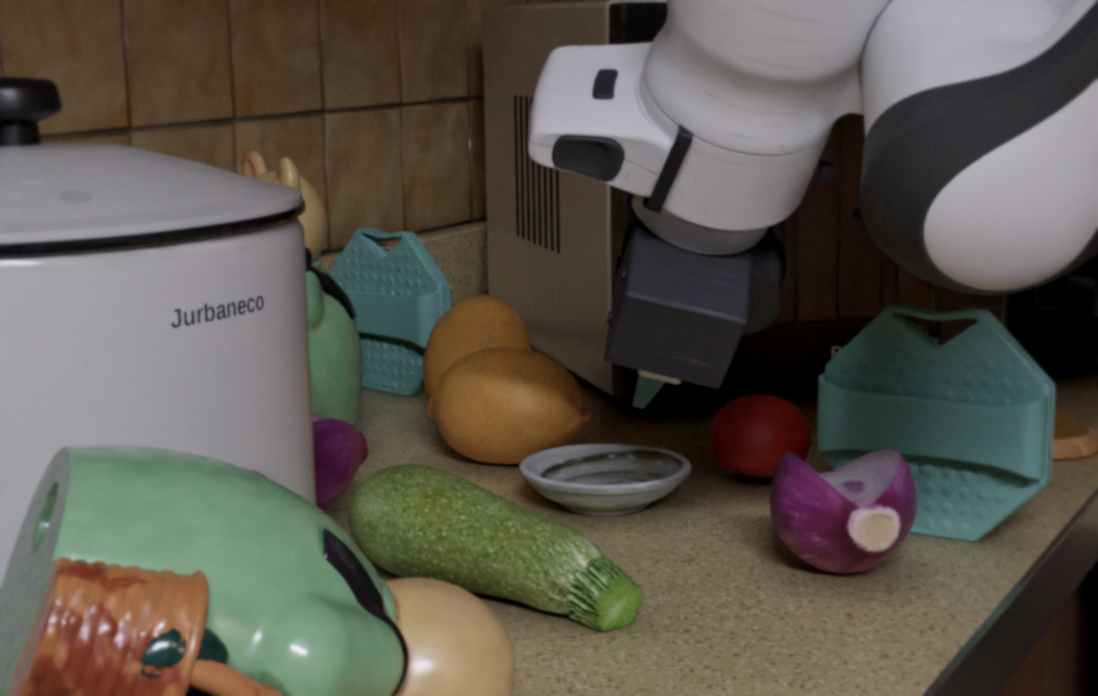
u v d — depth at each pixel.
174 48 1.189
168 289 0.674
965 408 0.870
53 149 0.735
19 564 0.590
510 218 1.407
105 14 1.129
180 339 0.681
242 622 0.542
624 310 0.777
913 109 0.648
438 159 1.498
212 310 0.692
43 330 0.649
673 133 0.744
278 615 0.547
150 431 0.677
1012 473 0.873
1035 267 0.656
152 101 1.174
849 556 0.816
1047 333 1.240
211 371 0.696
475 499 0.812
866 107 0.699
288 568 0.559
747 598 0.811
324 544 0.576
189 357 0.686
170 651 0.517
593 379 1.221
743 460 0.985
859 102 0.744
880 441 0.898
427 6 1.464
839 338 1.194
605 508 0.942
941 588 0.821
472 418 1.033
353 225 1.393
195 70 1.210
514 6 1.357
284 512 0.575
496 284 1.465
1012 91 0.622
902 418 0.890
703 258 0.793
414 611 0.603
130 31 1.150
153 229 0.666
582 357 1.243
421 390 1.262
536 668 0.728
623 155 0.759
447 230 1.503
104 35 1.129
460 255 1.499
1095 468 1.032
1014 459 0.858
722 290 0.782
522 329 1.166
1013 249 0.648
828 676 0.714
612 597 0.765
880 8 0.705
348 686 0.551
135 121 1.161
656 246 0.793
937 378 0.885
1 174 0.688
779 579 0.838
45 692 0.512
